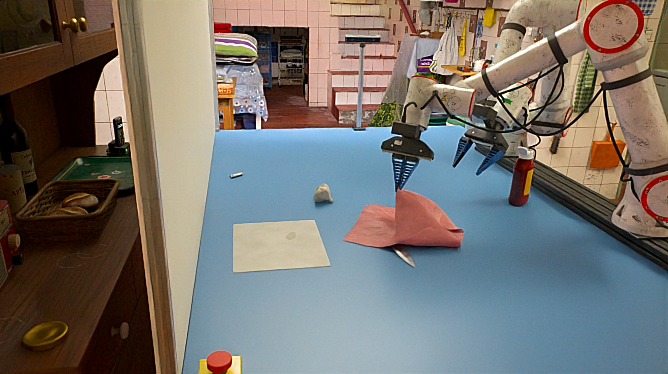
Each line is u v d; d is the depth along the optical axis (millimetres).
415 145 1401
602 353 965
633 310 1103
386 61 6971
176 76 978
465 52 4821
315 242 1364
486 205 1645
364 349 955
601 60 1170
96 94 3140
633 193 1326
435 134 2503
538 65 1357
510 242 1396
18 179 1351
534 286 1183
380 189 1760
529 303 1116
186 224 1044
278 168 1949
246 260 1262
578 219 1557
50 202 1377
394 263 1268
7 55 928
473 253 1329
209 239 1368
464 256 1312
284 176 1863
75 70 1854
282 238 1381
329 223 1484
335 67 6861
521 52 1377
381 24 7697
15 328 900
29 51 1012
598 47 1148
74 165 1712
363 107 6316
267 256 1284
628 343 996
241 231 1416
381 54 6950
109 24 1818
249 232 1412
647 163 1199
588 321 1060
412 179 1866
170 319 653
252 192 1703
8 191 1334
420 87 1398
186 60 1187
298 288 1148
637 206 1359
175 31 995
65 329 881
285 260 1266
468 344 977
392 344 971
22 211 1208
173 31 963
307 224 1471
